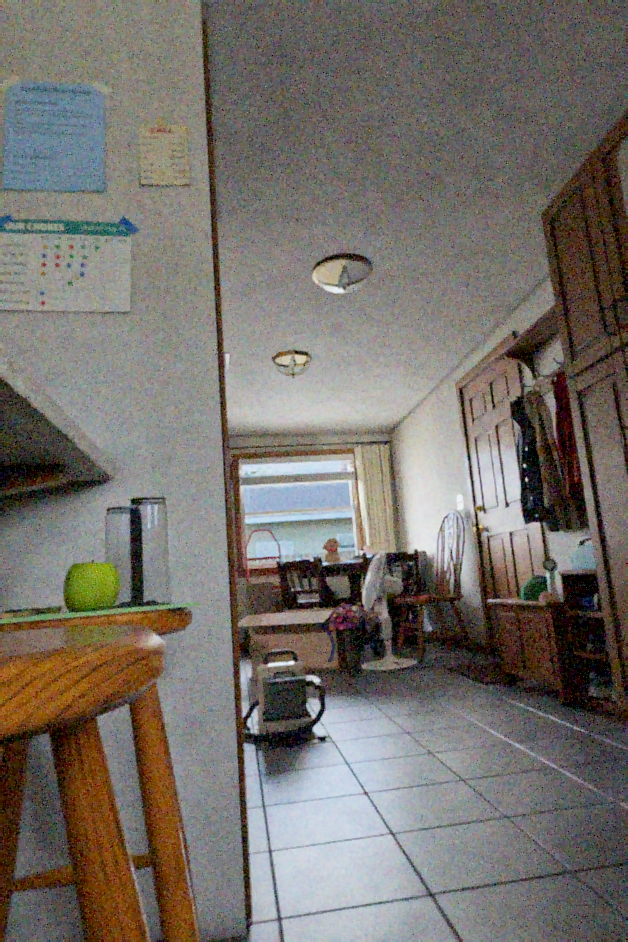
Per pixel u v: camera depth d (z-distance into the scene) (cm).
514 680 328.7
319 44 183.9
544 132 225.9
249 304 351.5
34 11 142.1
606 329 208.4
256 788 193.0
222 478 127.8
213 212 144.3
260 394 518.6
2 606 117.3
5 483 103.4
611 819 149.8
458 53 189.7
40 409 76.1
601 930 105.5
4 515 120.4
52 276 130.6
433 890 123.0
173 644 120.3
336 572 516.7
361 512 656.7
